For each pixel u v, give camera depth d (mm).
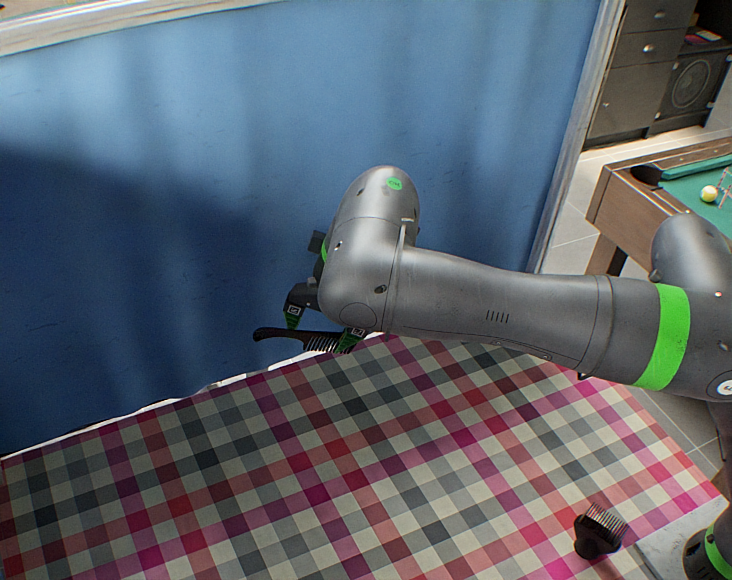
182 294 1160
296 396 1346
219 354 1319
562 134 1234
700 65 3429
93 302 1082
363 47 937
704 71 3480
